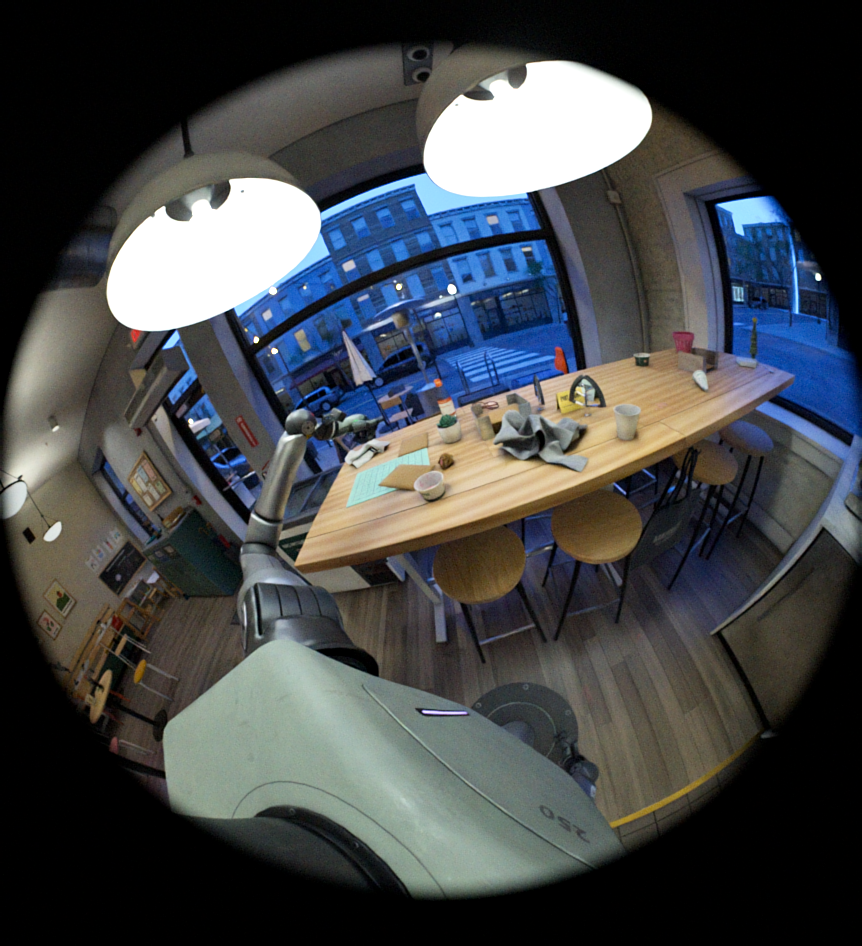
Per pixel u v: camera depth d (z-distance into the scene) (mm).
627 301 1184
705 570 772
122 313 175
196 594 2129
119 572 1803
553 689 751
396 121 458
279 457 437
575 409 735
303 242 448
